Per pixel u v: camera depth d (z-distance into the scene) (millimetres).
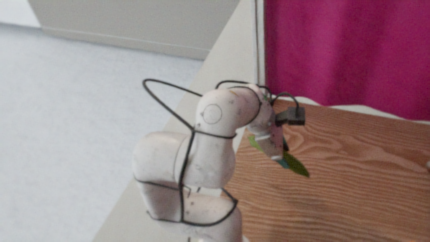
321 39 1196
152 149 628
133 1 9307
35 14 10347
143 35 9966
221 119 613
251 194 1097
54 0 9875
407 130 1283
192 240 1831
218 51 2916
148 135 650
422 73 1183
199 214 755
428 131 1282
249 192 1101
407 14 1085
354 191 1109
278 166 1167
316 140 1244
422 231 1030
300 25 1178
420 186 1128
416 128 1291
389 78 1243
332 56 1213
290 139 1245
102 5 9619
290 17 1161
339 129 1280
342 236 1013
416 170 1167
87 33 10381
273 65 1307
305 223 1036
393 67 1211
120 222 1902
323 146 1226
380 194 1104
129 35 10080
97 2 9593
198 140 616
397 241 1009
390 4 1082
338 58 1214
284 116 894
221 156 613
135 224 1893
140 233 1861
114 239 1844
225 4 8729
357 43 1177
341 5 1092
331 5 1106
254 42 1188
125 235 1856
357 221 1043
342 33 1151
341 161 1184
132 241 1835
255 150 1211
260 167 1164
